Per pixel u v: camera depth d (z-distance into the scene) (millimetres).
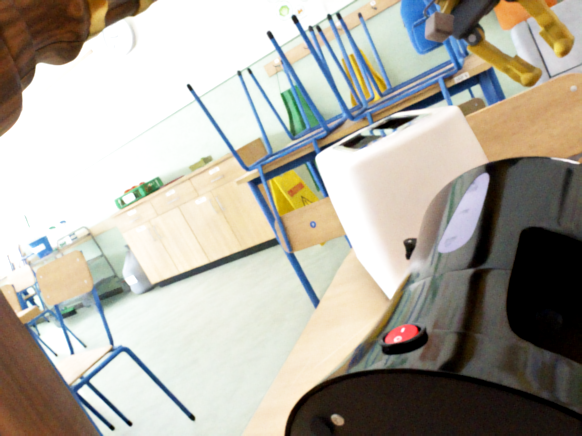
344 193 564
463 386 177
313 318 691
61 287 1925
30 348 116
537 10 526
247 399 1900
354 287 722
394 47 3457
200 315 3251
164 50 4173
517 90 3262
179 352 2781
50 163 5239
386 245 538
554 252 293
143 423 2149
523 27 1156
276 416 506
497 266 259
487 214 318
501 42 3188
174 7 3982
